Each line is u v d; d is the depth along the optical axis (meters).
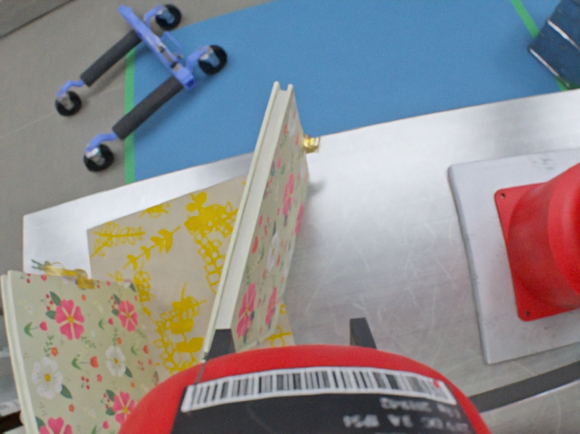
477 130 0.339
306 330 0.318
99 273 0.360
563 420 0.261
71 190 1.331
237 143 1.261
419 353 0.299
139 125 1.254
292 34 1.347
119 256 0.361
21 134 1.464
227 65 1.353
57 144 1.403
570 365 0.275
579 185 0.228
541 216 0.238
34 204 1.349
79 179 1.337
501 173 0.314
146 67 1.418
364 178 0.344
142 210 0.370
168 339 0.333
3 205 1.381
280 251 0.264
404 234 0.326
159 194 0.372
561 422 0.261
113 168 1.321
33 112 1.484
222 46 1.382
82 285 0.263
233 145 1.262
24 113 1.495
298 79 1.291
